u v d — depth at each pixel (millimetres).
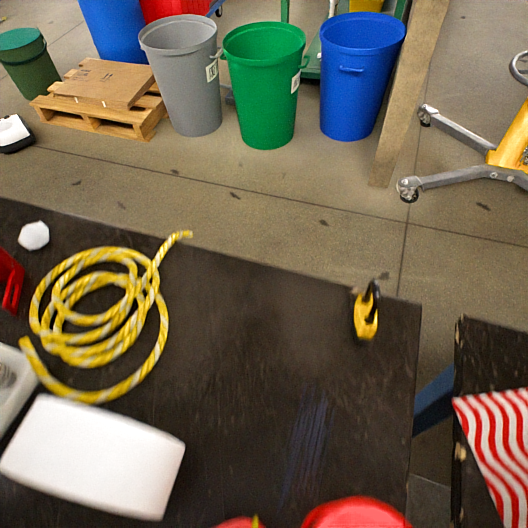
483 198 1662
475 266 1447
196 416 415
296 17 2975
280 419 408
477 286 1393
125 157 2003
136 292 494
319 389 425
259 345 461
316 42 2343
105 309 507
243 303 499
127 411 423
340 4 2679
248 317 486
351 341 458
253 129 1872
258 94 1686
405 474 371
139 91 2092
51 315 500
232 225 1655
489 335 453
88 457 267
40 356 471
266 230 1625
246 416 412
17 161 2035
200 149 2008
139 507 277
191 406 422
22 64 2213
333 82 1732
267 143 1930
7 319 507
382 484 367
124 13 2235
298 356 450
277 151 1957
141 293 509
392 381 426
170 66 1723
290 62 1598
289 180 1814
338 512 217
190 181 1853
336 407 412
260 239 1595
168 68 1735
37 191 1873
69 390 431
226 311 493
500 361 433
